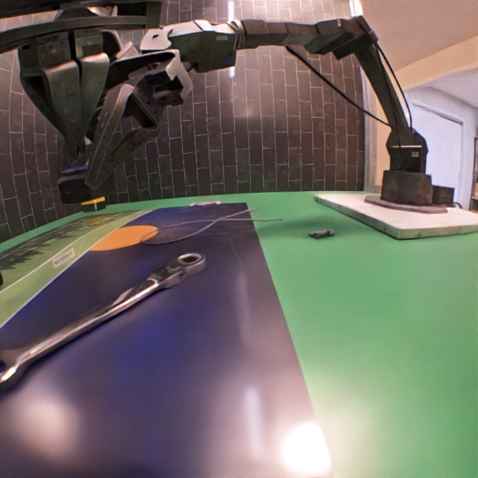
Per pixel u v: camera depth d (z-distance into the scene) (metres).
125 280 0.185
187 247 0.266
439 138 2.406
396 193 0.389
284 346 0.107
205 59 0.224
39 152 0.480
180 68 0.138
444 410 0.050
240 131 0.755
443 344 0.086
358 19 0.213
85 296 0.155
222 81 0.689
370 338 0.107
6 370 0.061
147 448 0.053
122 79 0.150
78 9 0.077
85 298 0.152
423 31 1.015
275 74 0.684
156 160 0.777
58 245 0.299
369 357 0.094
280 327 0.122
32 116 0.418
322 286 0.169
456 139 2.437
